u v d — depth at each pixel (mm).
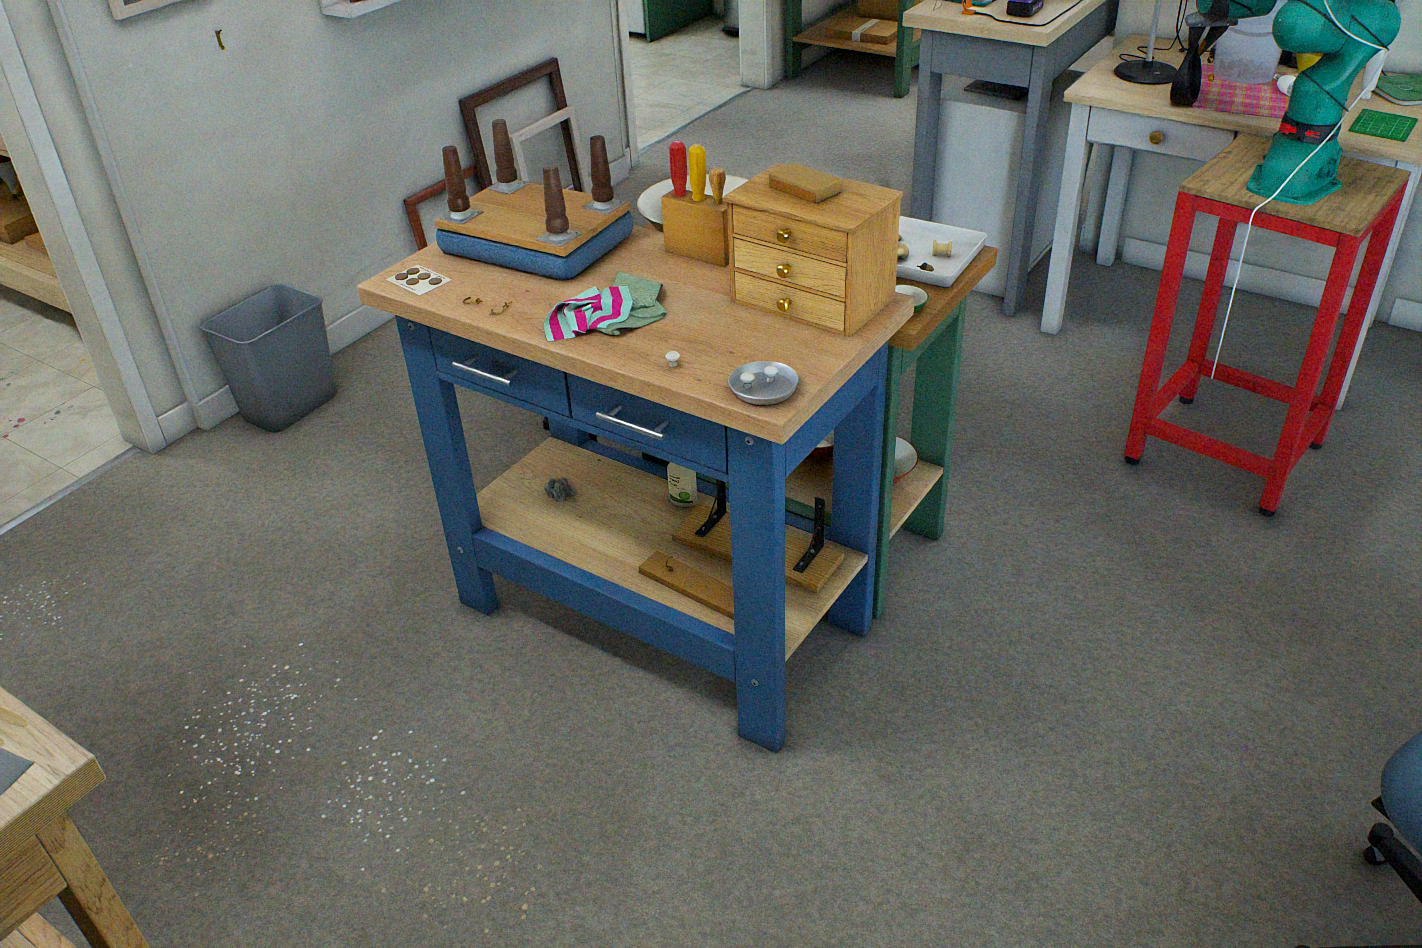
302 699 2450
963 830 2124
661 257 2206
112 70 2736
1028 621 2546
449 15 3576
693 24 6242
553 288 2125
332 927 2015
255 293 3292
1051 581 2645
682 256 2206
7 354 3694
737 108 5172
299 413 3296
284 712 2422
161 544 2884
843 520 2372
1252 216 2427
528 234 2150
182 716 2423
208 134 3008
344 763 2308
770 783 2229
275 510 2976
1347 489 2861
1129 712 2328
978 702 2368
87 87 2694
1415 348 3370
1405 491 2845
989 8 3235
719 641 2203
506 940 1985
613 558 2406
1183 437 2840
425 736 2357
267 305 3303
